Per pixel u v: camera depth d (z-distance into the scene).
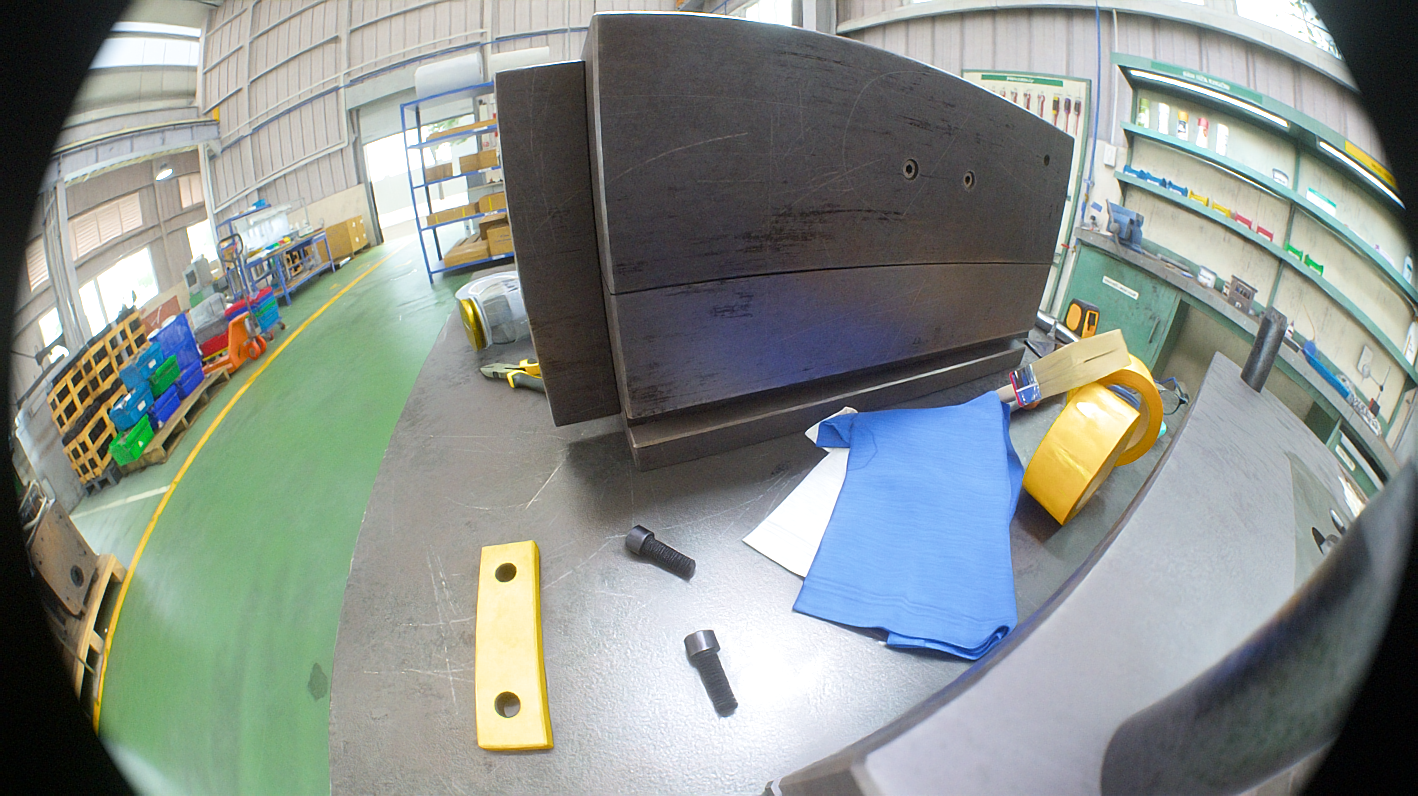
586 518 0.284
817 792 0.064
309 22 2.812
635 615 0.222
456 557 0.244
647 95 0.180
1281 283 0.551
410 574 0.225
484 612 0.201
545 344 0.296
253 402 1.613
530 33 5.376
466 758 0.131
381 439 1.402
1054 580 0.215
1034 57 1.621
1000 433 0.300
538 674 0.174
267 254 3.066
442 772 0.120
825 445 0.342
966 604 0.207
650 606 0.227
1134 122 1.112
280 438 1.346
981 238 0.321
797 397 0.359
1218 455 0.091
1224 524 0.064
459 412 0.389
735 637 0.211
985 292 0.364
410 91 4.973
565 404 0.330
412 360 1.987
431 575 0.228
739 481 0.317
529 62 2.589
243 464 1.145
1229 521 0.063
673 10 6.045
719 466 0.331
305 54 3.244
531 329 0.285
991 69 1.992
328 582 0.812
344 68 3.930
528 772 0.133
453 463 0.324
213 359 2.291
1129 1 0.659
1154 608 0.054
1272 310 0.109
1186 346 1.253
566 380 0.319
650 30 0.159
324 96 4.114
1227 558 0.053
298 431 1.405
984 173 0.282
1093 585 0.065
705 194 0.224
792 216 0.250
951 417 0.327
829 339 0.319
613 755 0.149
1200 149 0.727
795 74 0.196
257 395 1.686
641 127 0.190
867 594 0.223
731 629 0.215
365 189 5.604
